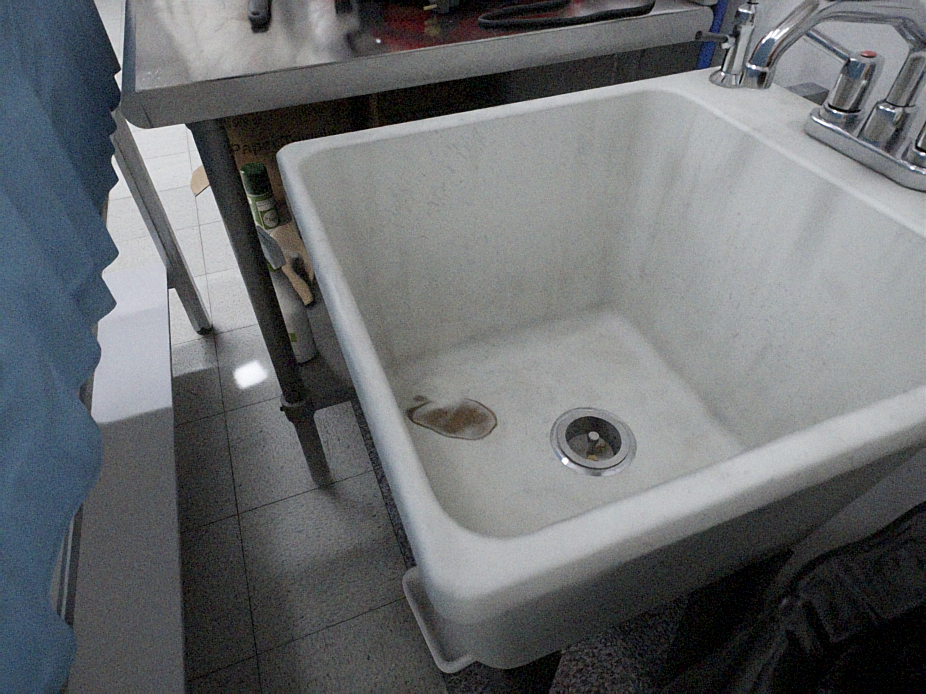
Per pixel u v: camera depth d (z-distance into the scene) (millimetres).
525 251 808
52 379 457
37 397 428
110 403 1178
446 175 695
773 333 659
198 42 710
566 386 839
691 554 467
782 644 304
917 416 356
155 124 636
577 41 749
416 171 678
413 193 694
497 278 819
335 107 1482
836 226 564
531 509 701
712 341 751
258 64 655
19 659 348
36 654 360
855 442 344
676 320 807
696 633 821
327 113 1485
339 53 676
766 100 685
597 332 915
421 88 1428
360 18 769
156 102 622
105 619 878
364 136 638
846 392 590
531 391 833
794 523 536
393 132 646
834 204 562
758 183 637
